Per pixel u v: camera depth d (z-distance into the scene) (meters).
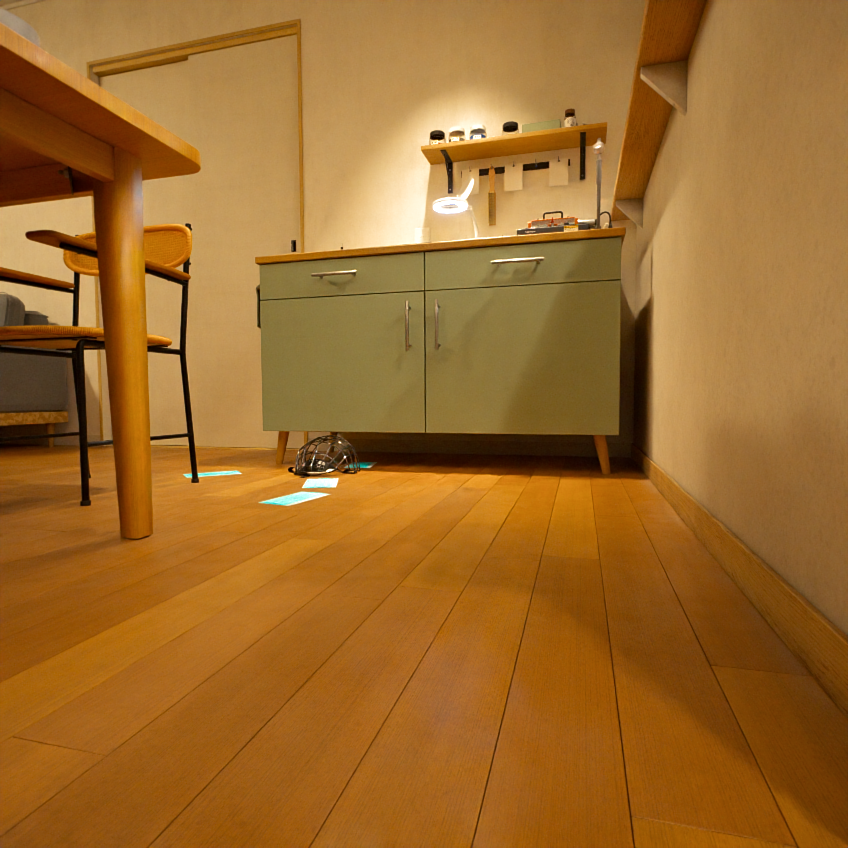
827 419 0.507
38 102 0.828
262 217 2.763
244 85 2.751
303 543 0.999
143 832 0.337
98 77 3.013
